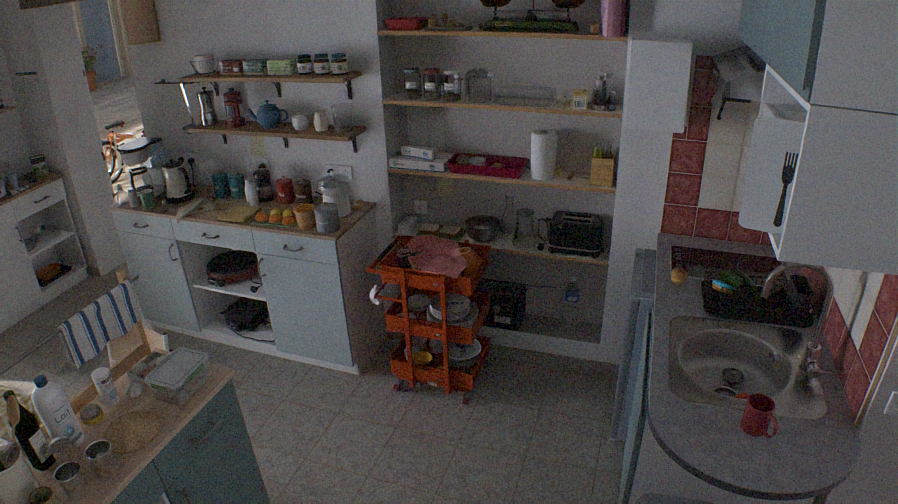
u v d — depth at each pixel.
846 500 1.650
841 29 1.142
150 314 3.566
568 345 3.221
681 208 2.685
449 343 3.180
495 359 3.366
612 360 3.176
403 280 2.755
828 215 1.321
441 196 3.264
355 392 3.119
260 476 2.078
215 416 1.802
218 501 1.839
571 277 3.161
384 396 3.089
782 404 1.672
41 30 3.486
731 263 2.480
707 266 2.462
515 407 2.996
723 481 1.431
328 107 3.031
